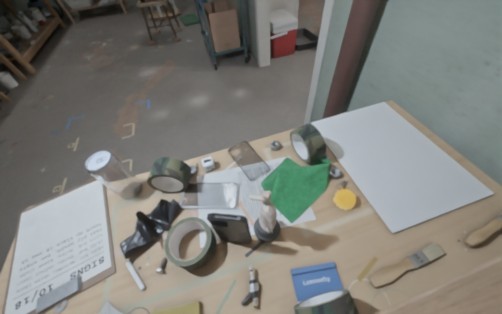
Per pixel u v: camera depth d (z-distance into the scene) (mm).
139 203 582
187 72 2456
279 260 466
